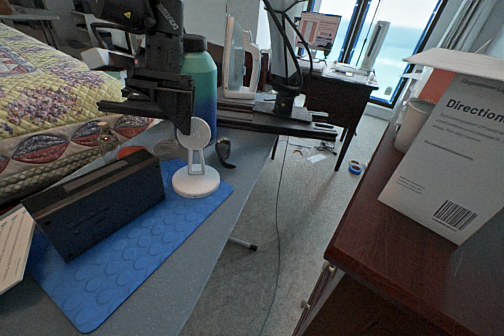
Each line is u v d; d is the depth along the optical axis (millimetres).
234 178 495
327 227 1378
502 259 254
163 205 405
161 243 342
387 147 456
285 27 514
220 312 939
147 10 291
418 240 264
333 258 248
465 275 232
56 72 849
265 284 1054
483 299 213
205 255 338
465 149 230
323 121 795
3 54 978
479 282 228
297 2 491
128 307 272
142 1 283
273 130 684
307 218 1422
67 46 4648
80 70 908
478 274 235
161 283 298
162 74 331
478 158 225
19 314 255
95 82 861
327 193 1643
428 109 438
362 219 283
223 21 2855
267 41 2915
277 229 1295
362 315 307
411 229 278
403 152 442
